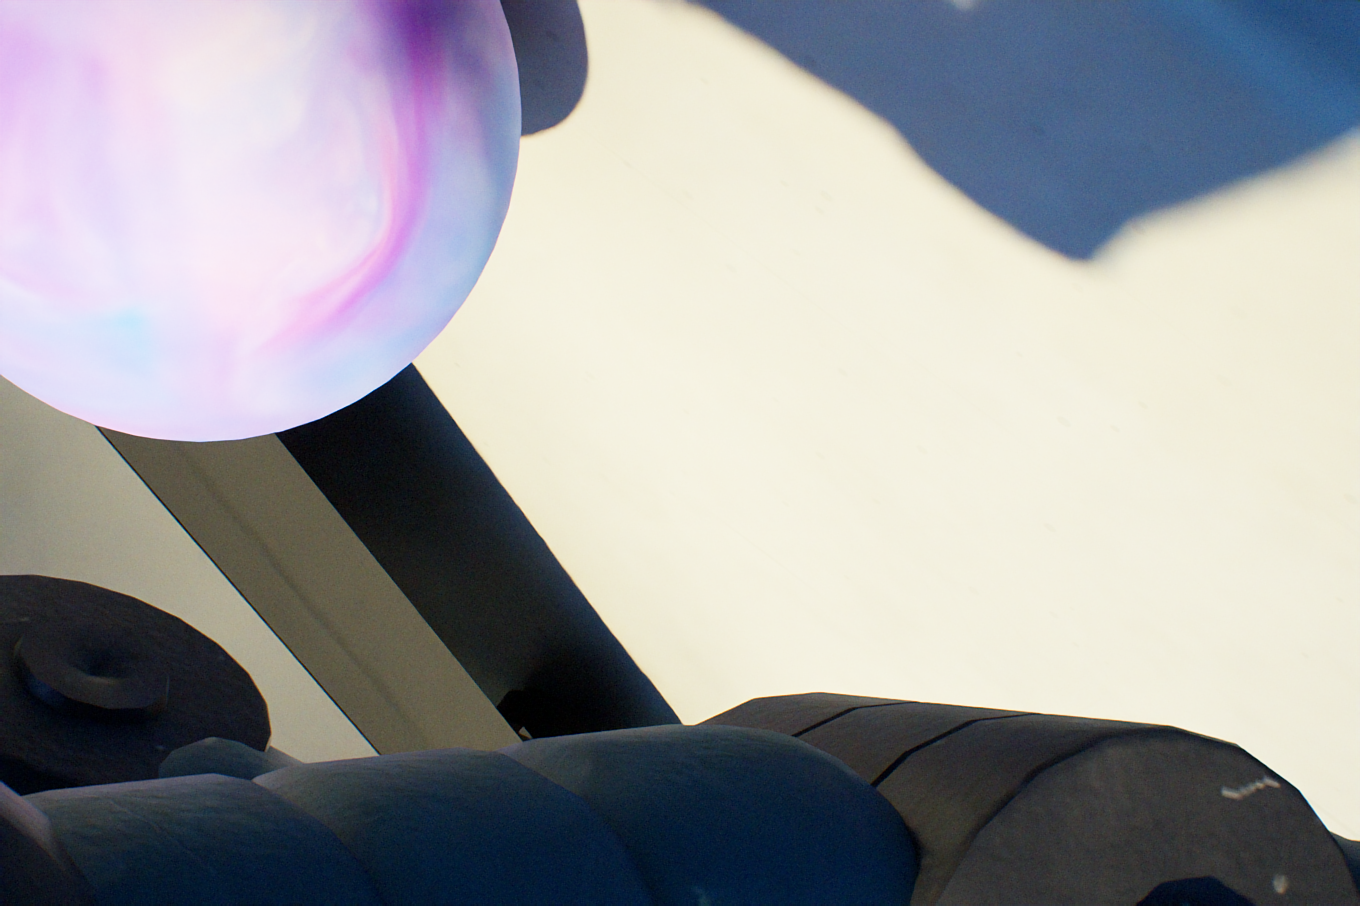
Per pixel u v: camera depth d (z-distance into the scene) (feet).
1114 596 0.624
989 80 0.493
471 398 0.767
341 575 0.736
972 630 0.686
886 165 0.537
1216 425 0.539
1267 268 0.487
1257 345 0.508
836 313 0.598
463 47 0.520
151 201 0.493
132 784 0.199
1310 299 0.486
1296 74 0.448
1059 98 0.485
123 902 0.180
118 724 0.302
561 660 0.901
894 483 0.647
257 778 0.211
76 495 0.669
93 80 0.491
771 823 0.204
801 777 0.210
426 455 0.825
